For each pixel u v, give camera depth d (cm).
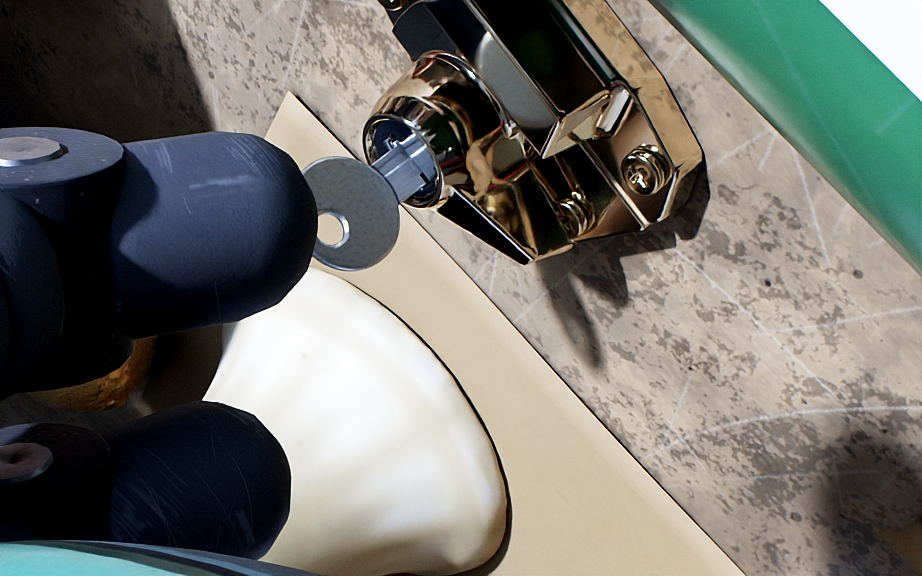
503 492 34.2
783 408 26.8
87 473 15.7
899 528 26.5
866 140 14.7
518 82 24.2
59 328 14.9
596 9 24.2
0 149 15.5
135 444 16.3
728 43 15.4
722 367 27.3
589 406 30.6
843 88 14.5
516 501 34.3
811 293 24.8
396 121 25.5
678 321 27.4
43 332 14.7
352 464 33.6
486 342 31.7
